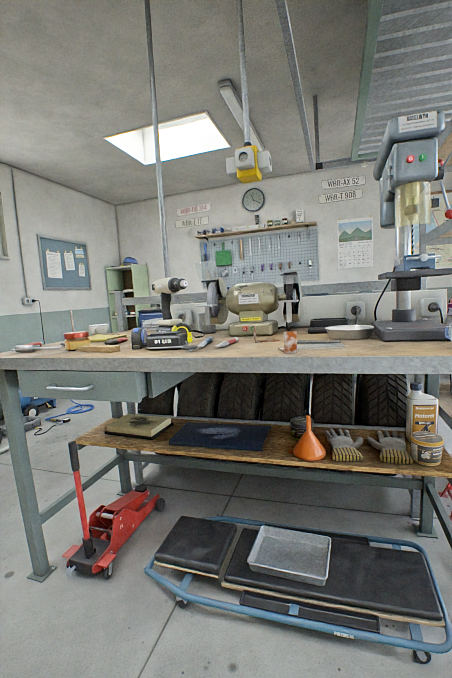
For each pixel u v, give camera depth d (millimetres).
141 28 1713
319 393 1591
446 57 1339
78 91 2206
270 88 2331
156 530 1499
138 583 1208
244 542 1247
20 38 1695
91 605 1119
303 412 1645
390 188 896
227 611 1075
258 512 1586
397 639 861
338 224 4043
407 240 1020
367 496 1648
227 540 1237
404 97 1653
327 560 1084
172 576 1233
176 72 2096
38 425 2929
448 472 1029
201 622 1041
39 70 1961
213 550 1188
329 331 1004
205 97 2395
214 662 913
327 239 4109
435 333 851
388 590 992
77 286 4165
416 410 1222
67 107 2380
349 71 2174
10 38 1687
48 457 2303
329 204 4041
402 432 1347
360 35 1847
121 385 943
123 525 1385
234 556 1180
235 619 1044
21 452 1187
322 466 1150
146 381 979
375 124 1913
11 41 1708
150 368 904
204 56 1966
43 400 3267
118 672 895
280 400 1632
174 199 4635
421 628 962
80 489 1198
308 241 4118
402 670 851
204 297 1616
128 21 1659
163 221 1546
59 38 1727
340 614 969
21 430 1191
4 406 1160
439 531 1362
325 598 993
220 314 1274
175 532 1296
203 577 1221
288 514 1556
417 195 884
